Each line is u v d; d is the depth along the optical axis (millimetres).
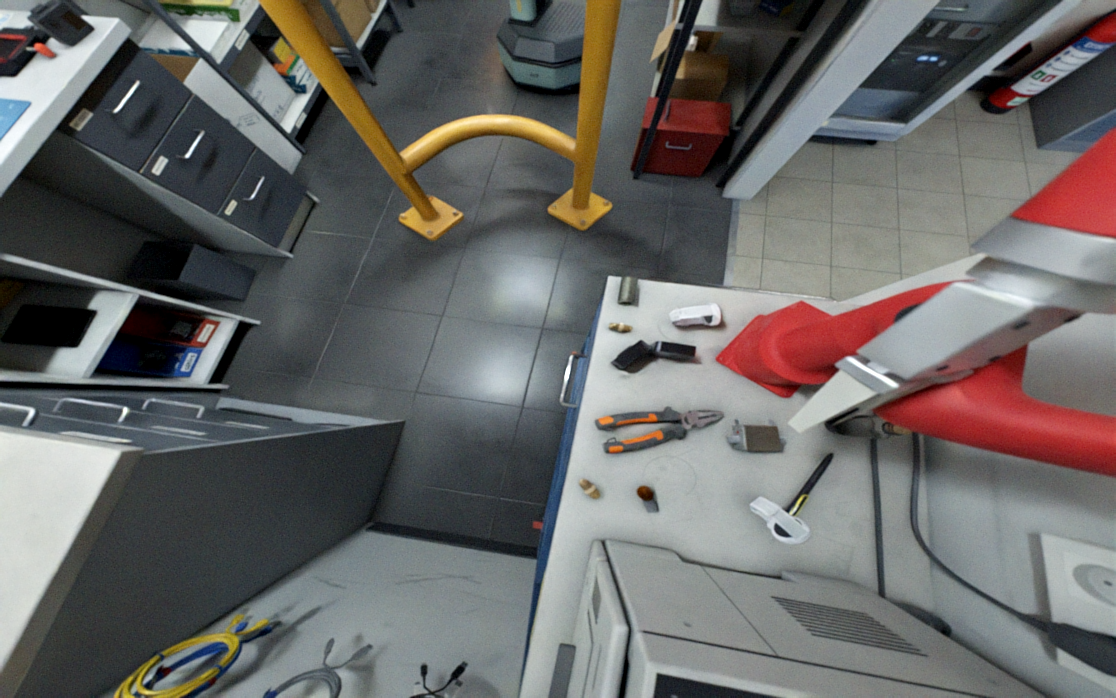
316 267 1542
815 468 475
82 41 837
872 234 1522
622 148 1685
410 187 1310
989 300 159
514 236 1562
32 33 835
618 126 1723
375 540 1114
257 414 1228
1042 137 1614
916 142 1653
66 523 442
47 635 437
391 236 1577
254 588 765
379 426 1153
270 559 794
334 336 1448
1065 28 1443
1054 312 160
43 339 998
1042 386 394
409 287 1503
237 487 664
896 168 1615
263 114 1482
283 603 764
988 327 161
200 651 569
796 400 501
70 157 937
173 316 1379
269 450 720
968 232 1513
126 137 932
